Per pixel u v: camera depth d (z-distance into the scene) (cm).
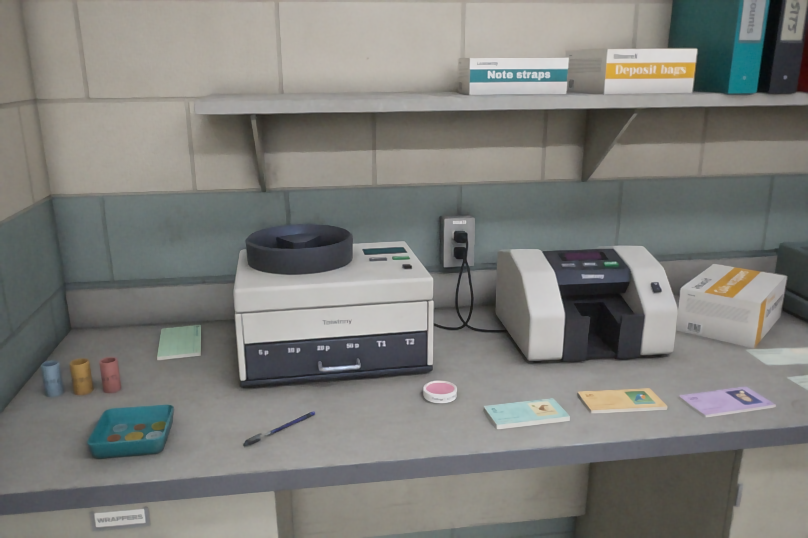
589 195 164.3
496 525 188.3
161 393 123.7
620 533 163.2
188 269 155.5
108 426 111.1
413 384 126.5
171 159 148.1
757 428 110.7
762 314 141.5
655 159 164.0
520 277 136.5
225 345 144.6
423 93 143.3
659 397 121.0
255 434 109.8
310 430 110.9
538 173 160.9
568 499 181.6
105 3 137.6
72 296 151.9
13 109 129.3
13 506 95.5
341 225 157.7
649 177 165.2
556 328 131.9
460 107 127.6
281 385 126.5
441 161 156.7
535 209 163.3
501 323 155.8
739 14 129.2
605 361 135.7
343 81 148.5
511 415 113.6
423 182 157.5
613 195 165.2
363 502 172.8
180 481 98.1
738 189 169.5
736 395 120.6
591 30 153.0
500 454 104.6
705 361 135.4
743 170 168.2
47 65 139.3
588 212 165.5
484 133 156.3
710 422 112.6
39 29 137.2
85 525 101.6
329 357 125.2
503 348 142.2
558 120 157.9
